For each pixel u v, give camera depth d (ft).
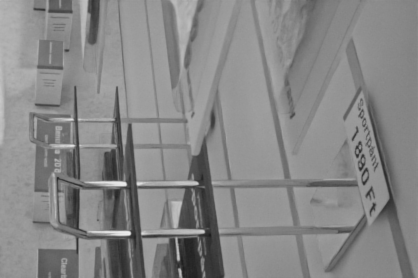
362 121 1.122
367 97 1.140
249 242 1.691
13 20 3.454
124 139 3.254
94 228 3.035
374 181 1.085
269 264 1.564
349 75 1.203
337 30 0.735
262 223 1.607
